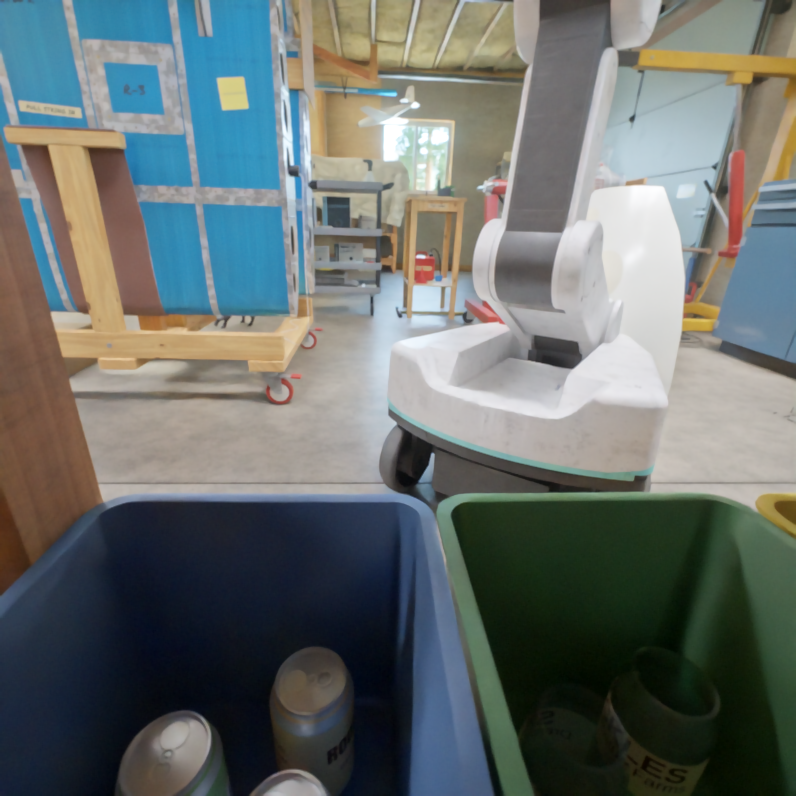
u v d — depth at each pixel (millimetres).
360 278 5455
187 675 425
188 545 375
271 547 379
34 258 292
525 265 770
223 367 1977
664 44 3698
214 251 1438
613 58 687
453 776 198
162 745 296
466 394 833
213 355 1485
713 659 392
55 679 290
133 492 1056
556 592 412
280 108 1290
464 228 6502
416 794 283
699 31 3305
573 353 1100
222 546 377
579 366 833
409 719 332
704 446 1381
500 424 784
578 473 757
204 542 374
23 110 1262
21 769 260
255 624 407
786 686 327
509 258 783
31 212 1366
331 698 329
